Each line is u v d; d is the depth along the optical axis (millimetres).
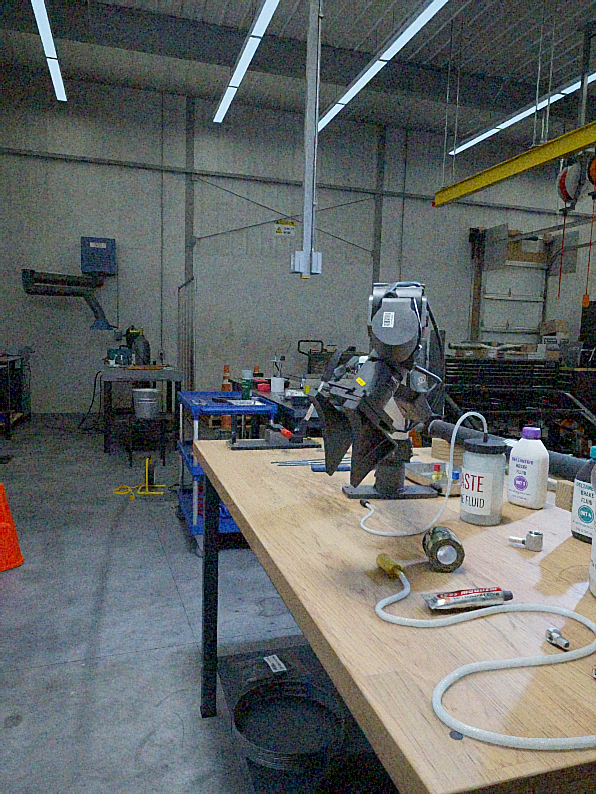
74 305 7970
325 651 641
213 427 7676
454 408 4862
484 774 442
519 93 7446
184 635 2348
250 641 2317
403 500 1196
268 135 8477
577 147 4387
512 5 5716
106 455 5735
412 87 7013
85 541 3370
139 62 7152
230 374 8719
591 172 5851
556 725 501
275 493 1221
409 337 692
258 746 1472
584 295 5962
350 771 1356
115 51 6890
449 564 823
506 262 9787
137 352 6989
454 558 825
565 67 6961
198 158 8228
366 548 914
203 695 1836
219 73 7388
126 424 6157
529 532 938
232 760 1664
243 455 1602
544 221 10027
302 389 4138
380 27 6192
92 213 7906
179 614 2524
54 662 2130
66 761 1641
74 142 7740
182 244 8300
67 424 7597
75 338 8023
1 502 2935
